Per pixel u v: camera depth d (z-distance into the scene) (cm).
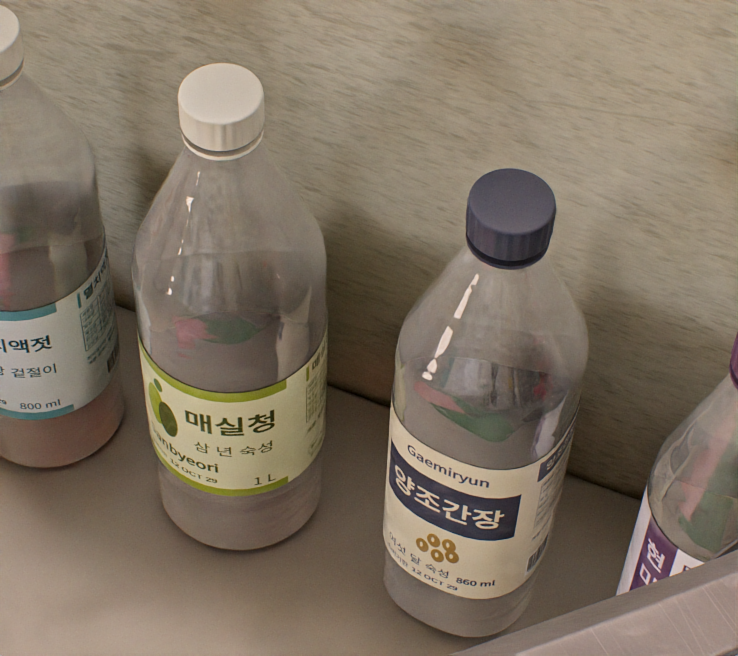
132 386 97.7
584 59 73.9
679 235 79.3
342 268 91.1
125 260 98.4
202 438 83.7
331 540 92.5
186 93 71.7
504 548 82.3
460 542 82.1
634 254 81.5
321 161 85.5
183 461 86.2
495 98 77.7
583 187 79.6
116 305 102.1
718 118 73.3
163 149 89.8
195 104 71.4
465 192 83.0
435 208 84.7
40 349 86.1
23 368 87.0
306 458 87.7
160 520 92.9
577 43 73.4
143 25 83.4
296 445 85.9
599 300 84.8
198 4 80.8
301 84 82.1
